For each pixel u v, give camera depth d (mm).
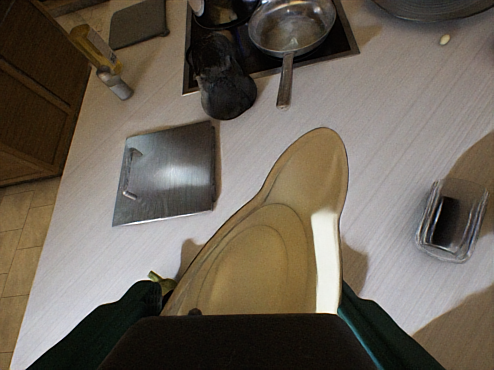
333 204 100
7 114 1460
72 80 1933
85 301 421
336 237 97
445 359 298
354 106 466
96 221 482
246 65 565
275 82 530
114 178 516
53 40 1825
